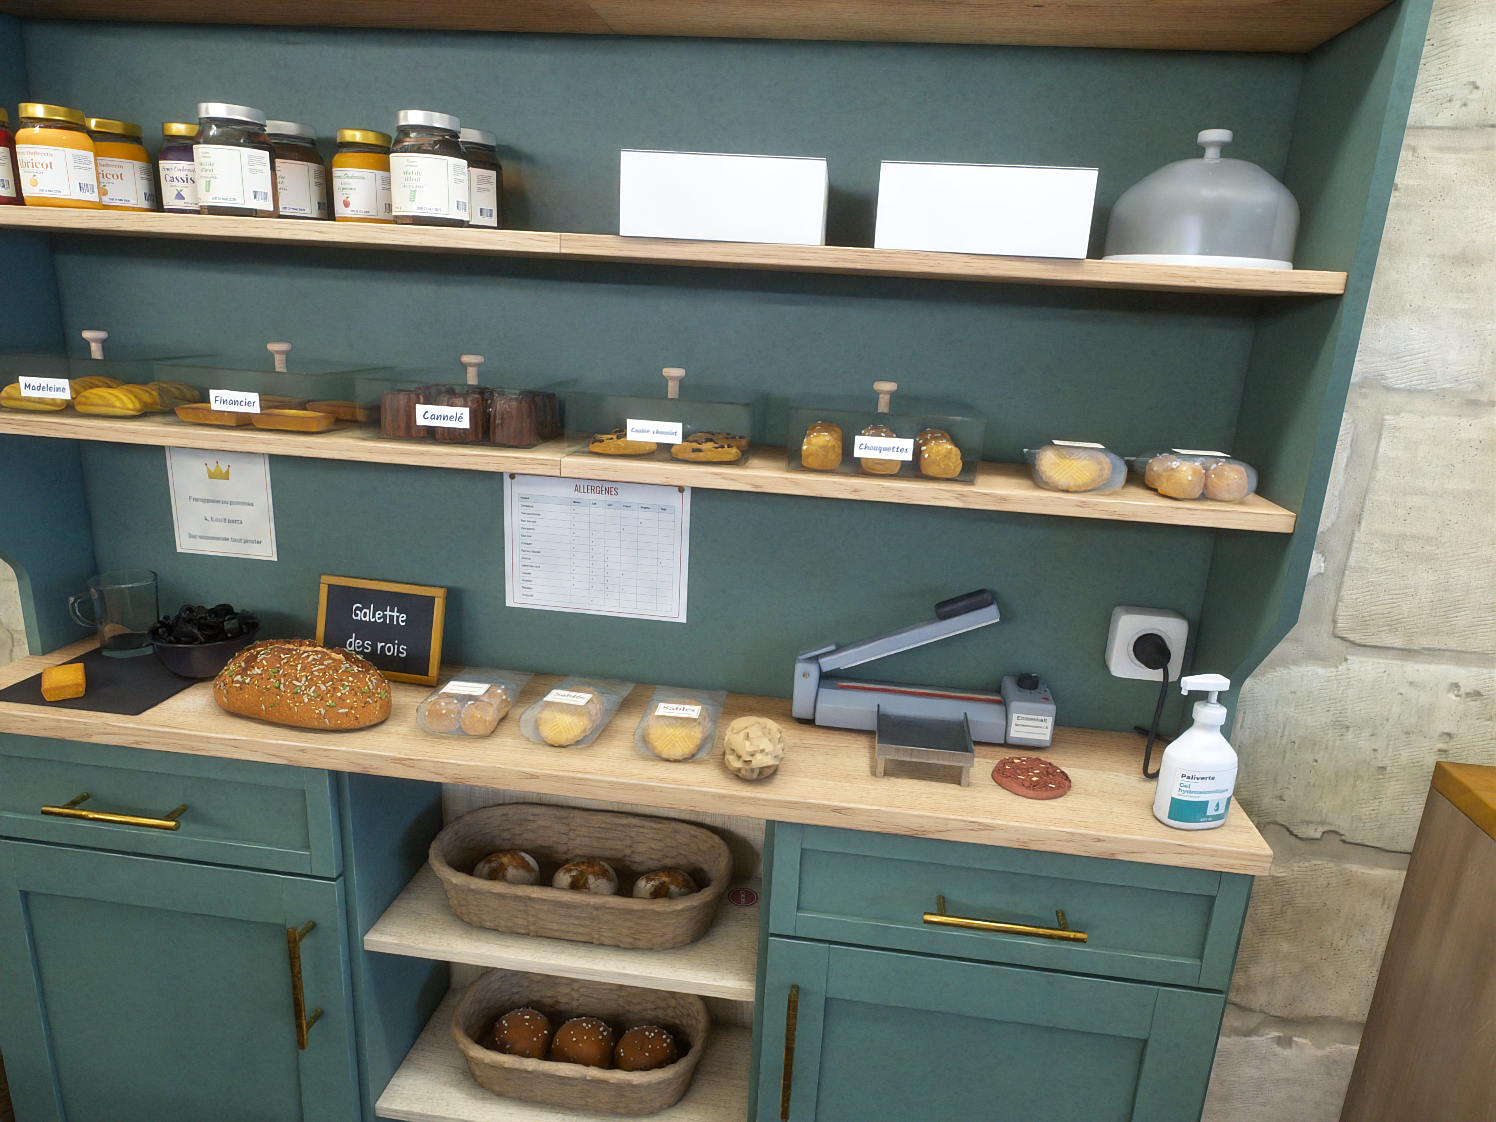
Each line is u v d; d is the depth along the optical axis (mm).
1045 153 1065
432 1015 1413
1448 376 1090
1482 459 1106
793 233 928
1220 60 1020
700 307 1156
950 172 895
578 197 1140
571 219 1147
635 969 1156
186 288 1230
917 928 1053
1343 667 1190
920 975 1067
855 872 1052
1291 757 1229
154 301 1240
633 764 1075
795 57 1071
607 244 952
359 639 1265
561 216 1148
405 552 1289
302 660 1117
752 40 1071
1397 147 841
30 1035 1260
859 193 1100
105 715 1120
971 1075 1103
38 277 1222
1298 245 989
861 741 1163
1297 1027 1335
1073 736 1210
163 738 1100
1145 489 1029
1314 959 1299
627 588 1262
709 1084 1317
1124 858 991
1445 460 1111
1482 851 1100
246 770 1107
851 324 1139
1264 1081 1357
